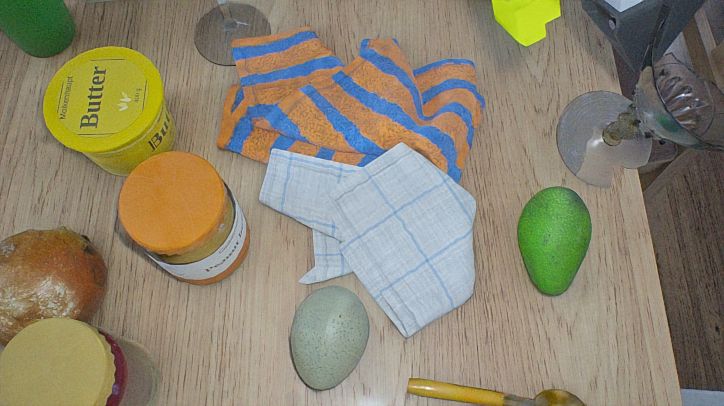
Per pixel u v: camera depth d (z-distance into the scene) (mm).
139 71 491
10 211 527
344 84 543
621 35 307
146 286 503
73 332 382
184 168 423
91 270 474
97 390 369
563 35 593
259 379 476
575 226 462
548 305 496
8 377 372
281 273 507
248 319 493
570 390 472
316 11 603
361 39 591
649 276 505
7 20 519
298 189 511
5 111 564
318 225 507
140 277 506
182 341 487
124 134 470
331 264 496
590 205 528
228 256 463
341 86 541
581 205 471
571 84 572
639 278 504
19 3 506
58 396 368
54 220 524
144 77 489
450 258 486
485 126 556
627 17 295
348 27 596
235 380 476
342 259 502
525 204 529
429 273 491
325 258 499
